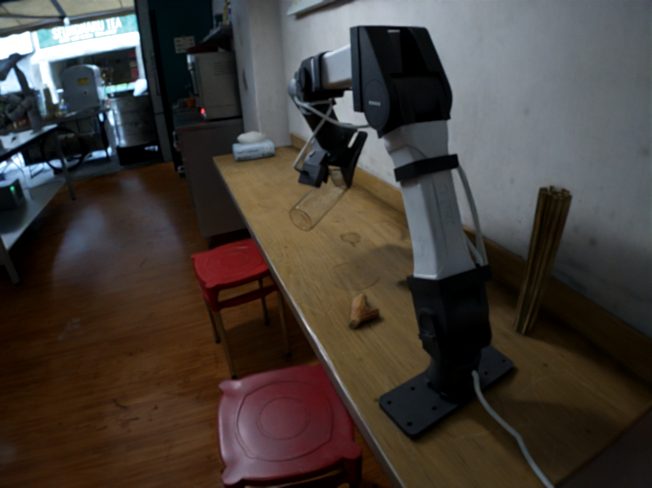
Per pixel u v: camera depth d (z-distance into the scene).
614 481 0.516
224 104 2.185
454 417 0.440
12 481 1.017
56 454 1.136
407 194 0.440
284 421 0.786
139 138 4.812
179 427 1.281
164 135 4.694
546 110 0.539
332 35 1.171
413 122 0.399
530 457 0.370
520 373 0.492
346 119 1.224
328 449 0.720
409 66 0.440
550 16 0.481
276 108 1.792
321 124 0.662
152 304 1.986
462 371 0.429
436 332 0.419
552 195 0.459
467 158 0.740
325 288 0.712
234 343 1.692
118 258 2.485
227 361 1.446
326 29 1.201
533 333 0.561
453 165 0.414
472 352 0.437
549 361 0.505
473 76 0.666
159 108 4.529
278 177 1.351
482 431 0.417
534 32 0.516
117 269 2.348
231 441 0.742
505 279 0.689
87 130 4.920
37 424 1.247
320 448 0.723
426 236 0.424
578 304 0.541
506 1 0.545
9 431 1.200
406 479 0.373
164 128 4.657
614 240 0.479
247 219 1.028
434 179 0.410
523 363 0.508
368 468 1.123
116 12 5.964
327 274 0.755
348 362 0.538
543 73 0.525
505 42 0.575
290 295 0.699
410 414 0.439
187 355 1.626
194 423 1.299
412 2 0.766
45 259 2.526
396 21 0.840
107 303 2.004
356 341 0.577
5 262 2.105
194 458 1.167
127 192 3.813
